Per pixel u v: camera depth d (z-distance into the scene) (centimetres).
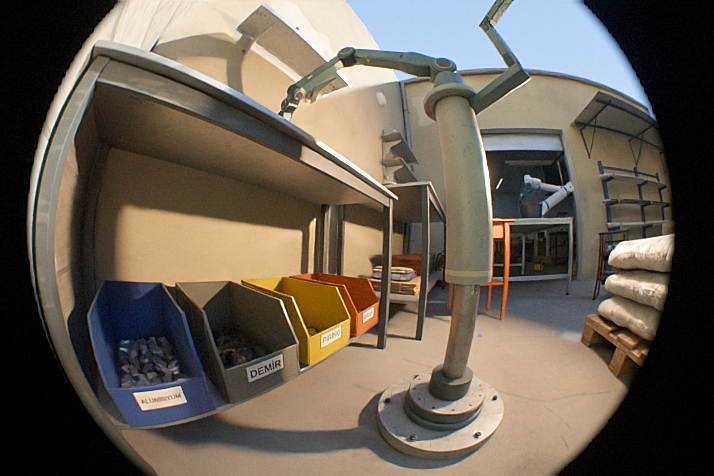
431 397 36.0
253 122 31.5
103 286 20.0
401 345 88.8
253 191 77.2
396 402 41.8
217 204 63.1
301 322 47.8
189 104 20.1
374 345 90.0
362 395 50.7
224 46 52.3
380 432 33.0
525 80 24.7
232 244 68.5
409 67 50.8
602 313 29.4
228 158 49.1
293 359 40.9
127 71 8.4
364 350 84.6
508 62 25.1
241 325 55.6
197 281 54.6
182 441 13.2
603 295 68.5
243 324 54.9
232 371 26.8
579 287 118.3
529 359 49.7
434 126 281.9
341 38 137.7
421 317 94.3
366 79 181.3
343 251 125.5
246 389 28.2
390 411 38.0
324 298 69.6
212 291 54.4
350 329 68.9
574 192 166.4
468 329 37.3
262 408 38.3
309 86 63.5
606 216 118.6
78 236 15.0
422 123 292.7
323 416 39.5
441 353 76.0
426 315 133.8
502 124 223.7
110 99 11.1
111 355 12.3
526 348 59.2
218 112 25.0
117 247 29.9
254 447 22.3
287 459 21.1
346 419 38.8
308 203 107.3
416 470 17.7
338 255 124.1
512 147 228.5
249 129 30.9
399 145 214.8
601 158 119.4
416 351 81.1
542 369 38.9
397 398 43.6
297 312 48.8
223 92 23.3
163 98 16.0
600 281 76.5
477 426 24.6
